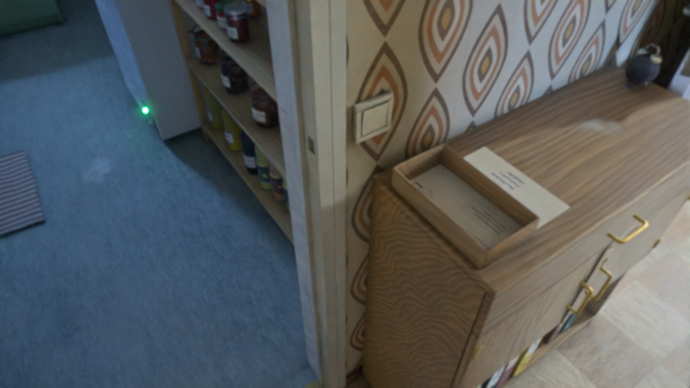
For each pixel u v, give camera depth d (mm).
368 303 1297
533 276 855
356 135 862
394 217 973
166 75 2227
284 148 967
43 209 2135
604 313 1783
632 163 1011
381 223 1034
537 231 877
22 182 2242
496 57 985
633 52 1346
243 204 2164
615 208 919
